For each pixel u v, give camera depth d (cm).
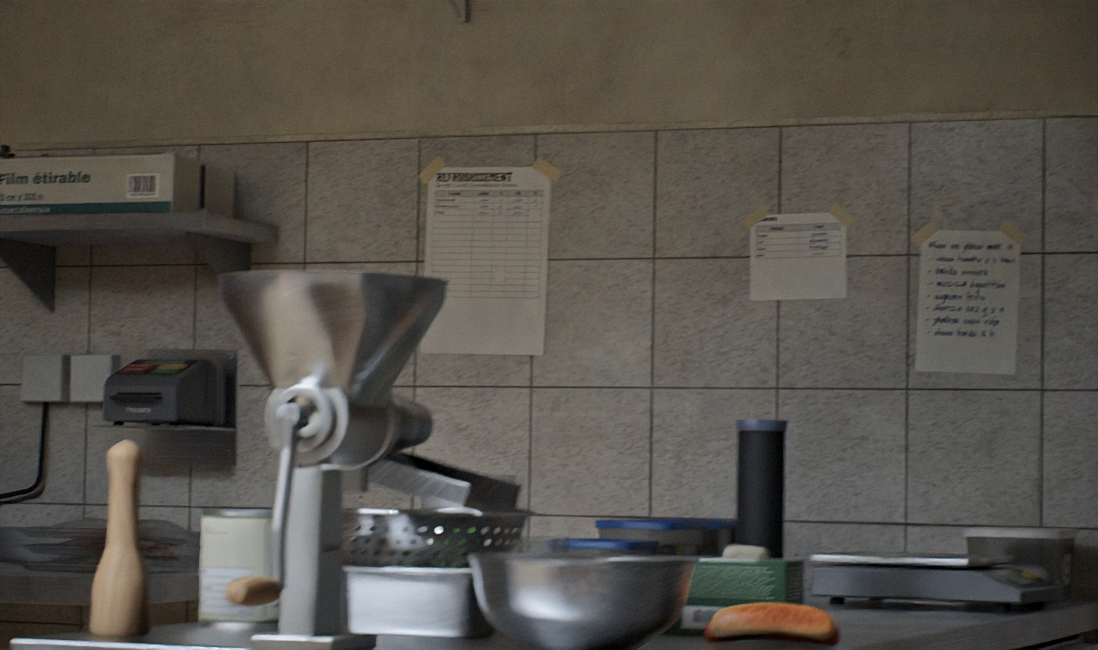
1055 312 398.6
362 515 291.8
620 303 423.4
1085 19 399.9
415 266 436.6
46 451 459.6
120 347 455.6
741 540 327.6
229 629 271.3
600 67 427.3
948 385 403.8
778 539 327.3
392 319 239.4
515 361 429.3
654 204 422.3
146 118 456.7
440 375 433.9
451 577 264.0
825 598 374.7
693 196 420.1
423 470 262.2
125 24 459.3
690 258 419.7
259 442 445.0
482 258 432.0
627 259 423.4
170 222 424.2
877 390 407.7
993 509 400.3
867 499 407.2
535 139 430.3
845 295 410.2
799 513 410.9
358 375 240.4
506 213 431.0
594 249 425.5
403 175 438.3
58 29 464.0
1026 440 399.1
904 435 405.8
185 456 449.5
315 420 241.8
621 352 422.9
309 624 238.7
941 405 404.0
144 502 452.2
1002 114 402.8
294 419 237.4
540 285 428.1
